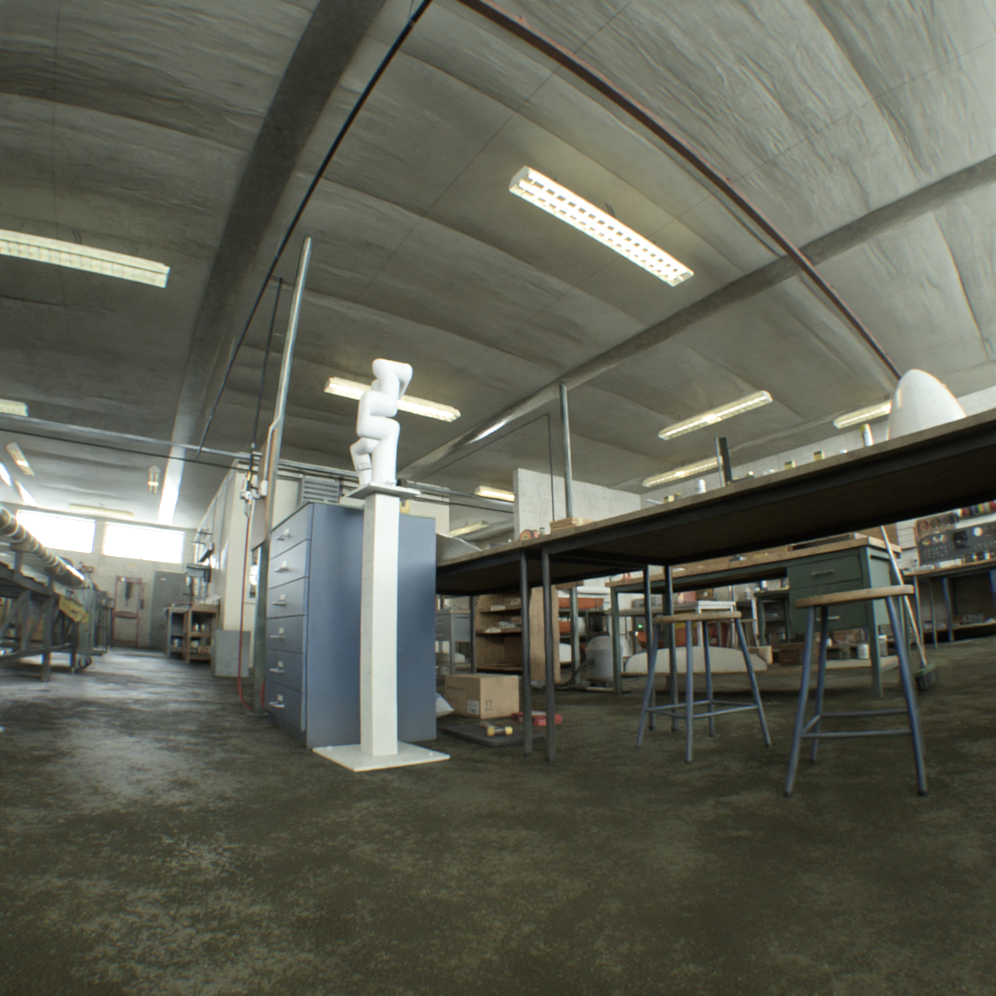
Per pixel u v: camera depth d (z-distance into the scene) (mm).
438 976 509
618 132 2688
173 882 667
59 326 4052
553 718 1792
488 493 9351
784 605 6090
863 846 737
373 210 3288
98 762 1284
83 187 2606
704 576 3383
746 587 8137
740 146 2684
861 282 3823
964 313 4015
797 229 3341
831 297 3888
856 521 1686
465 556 2274
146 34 1742
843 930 496
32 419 5518
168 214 3039
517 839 1012
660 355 5258
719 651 3327
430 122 2604
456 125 2637
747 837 900
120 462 7837
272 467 2848
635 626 9627
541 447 7805
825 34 1844
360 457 2401
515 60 2235
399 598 2275
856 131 2408
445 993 473
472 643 3518
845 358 5115
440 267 3909
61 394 5339
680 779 1402
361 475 2395
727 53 2076
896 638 1061
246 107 2349
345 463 8323
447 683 3139
